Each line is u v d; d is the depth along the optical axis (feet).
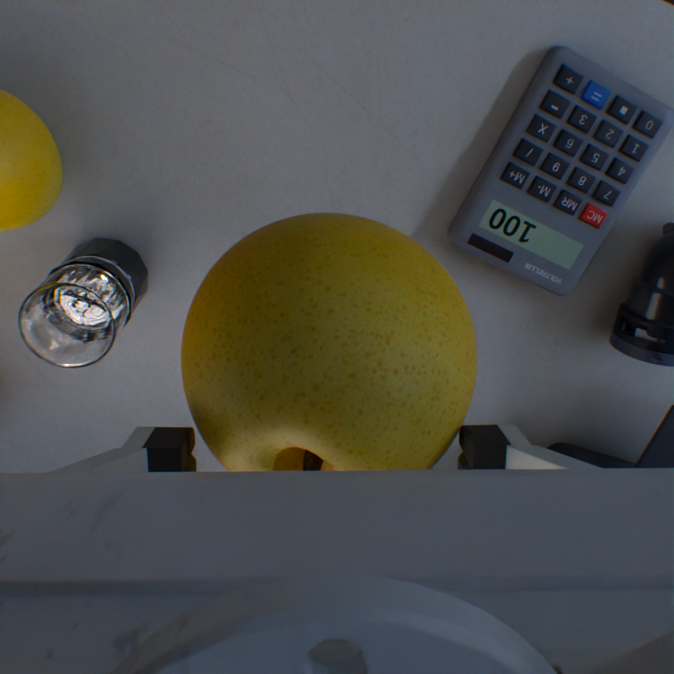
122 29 1.360
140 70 1.392
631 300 1.584
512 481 0.415
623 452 1.865
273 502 0.388
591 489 0.406
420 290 0.544
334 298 0.511
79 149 1.442
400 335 0.512
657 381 1.785
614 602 0.315
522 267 1.561
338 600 0.230
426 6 1.390
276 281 0.526
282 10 1.371
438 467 1.834
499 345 1.706
